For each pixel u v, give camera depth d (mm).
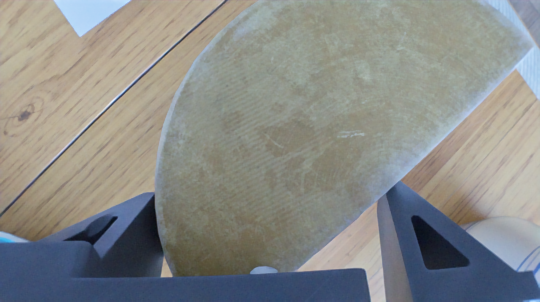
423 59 120
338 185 117
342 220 117
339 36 120
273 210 117
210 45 120
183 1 306
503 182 344
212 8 309
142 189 307
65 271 79
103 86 301
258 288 73
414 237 106
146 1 302
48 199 299
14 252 83
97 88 301
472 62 120
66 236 101
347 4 121
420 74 120
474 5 122
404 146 118
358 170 118
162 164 119
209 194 118
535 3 1159
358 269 74
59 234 103
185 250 117
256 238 117
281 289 72
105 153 303
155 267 122
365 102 119
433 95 119
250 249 117
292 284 73
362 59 120
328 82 119
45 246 84
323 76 119
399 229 109
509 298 90
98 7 298
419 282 96
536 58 671
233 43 120
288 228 117
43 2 293
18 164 295
